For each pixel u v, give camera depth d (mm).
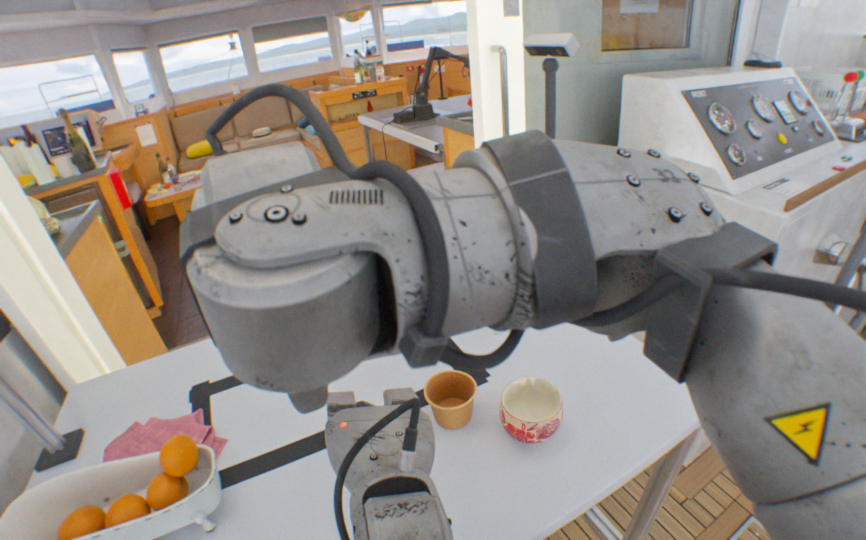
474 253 123
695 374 147
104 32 3114
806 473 104
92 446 569
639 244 134
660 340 154
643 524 746
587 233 124
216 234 110
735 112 985
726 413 126
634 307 133
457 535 443
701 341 146
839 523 97
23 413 502
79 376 744
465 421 575
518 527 444
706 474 1190
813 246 968
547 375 650
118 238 1953
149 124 3385
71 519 387
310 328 109
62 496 420
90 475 437
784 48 1636
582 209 124
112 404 648
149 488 427
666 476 652
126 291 1315
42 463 529
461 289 123
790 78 1175
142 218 3215
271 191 129
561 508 458
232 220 108
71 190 1736
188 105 4199
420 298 118
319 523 464
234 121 4342
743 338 127
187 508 422
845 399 103
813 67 1706
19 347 675
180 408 638
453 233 121
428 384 585
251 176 138
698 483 1169
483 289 127
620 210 135
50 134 2930
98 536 369
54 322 715
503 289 130
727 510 1079
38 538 380
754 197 858
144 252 2279
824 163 1034
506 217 128
